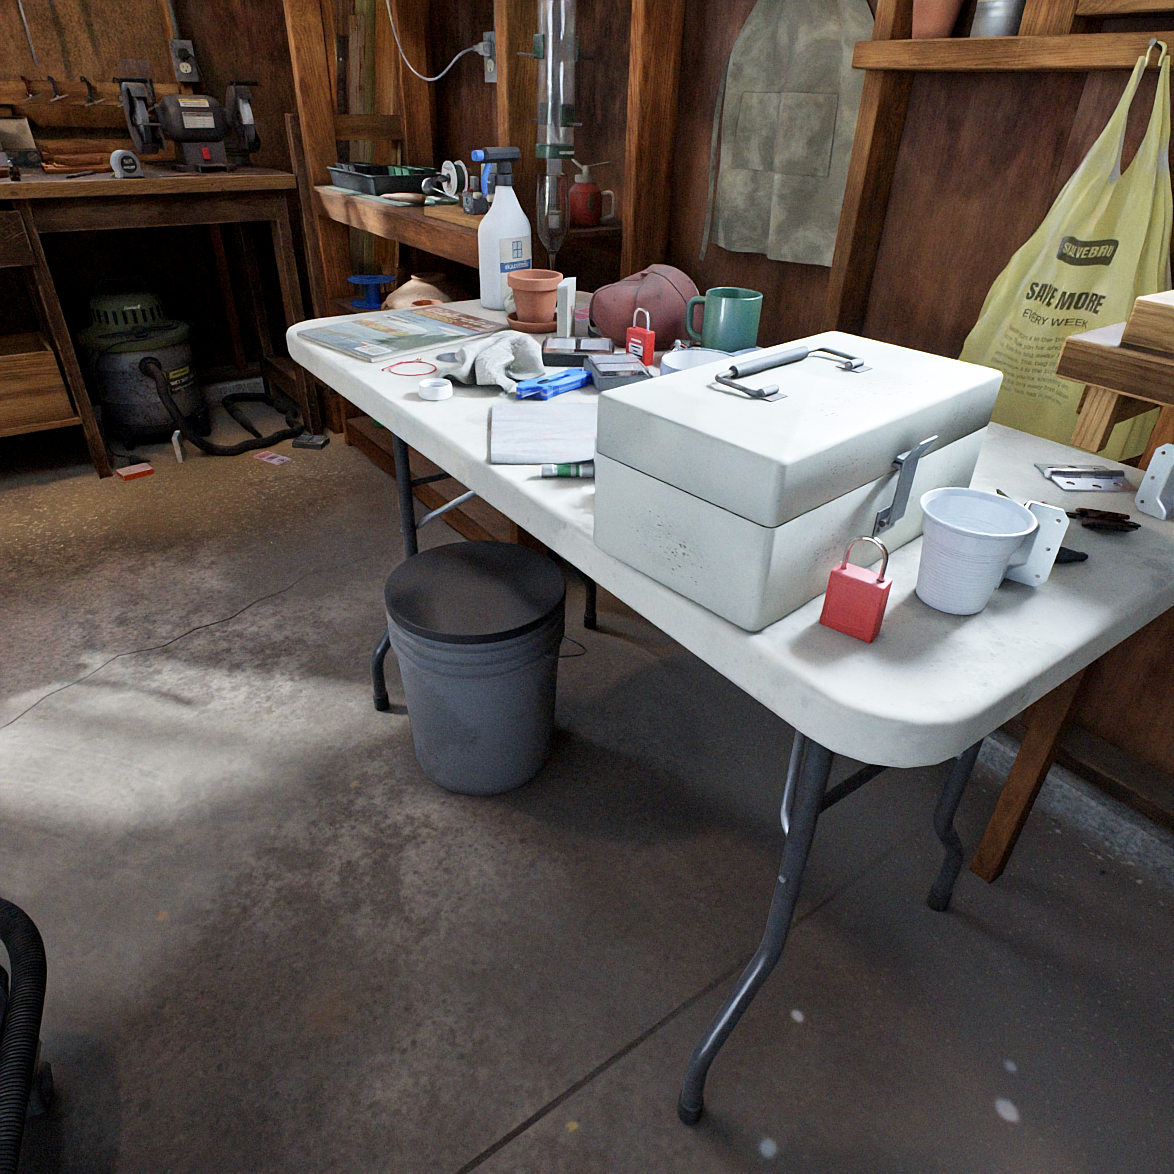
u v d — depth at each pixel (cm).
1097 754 142.1
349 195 218.1
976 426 70.9
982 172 134.3
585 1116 98.7
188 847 131.7
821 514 57.9
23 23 245.6
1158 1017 111.3
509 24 141.4
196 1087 100.3
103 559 209.7
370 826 136.4
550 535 76.6
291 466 263.6
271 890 125.1
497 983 113.1
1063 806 142.0
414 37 234.5
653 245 180.5
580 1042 106.3
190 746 151.7
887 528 66.5
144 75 268.0
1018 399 118.5
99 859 129.2
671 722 161.1
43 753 149.1
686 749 154.5
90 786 142.5
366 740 154.3
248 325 321.4
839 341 77.7
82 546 215.2
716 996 112.2
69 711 159.1
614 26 192.4
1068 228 111.1
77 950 115.7
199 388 309.8
